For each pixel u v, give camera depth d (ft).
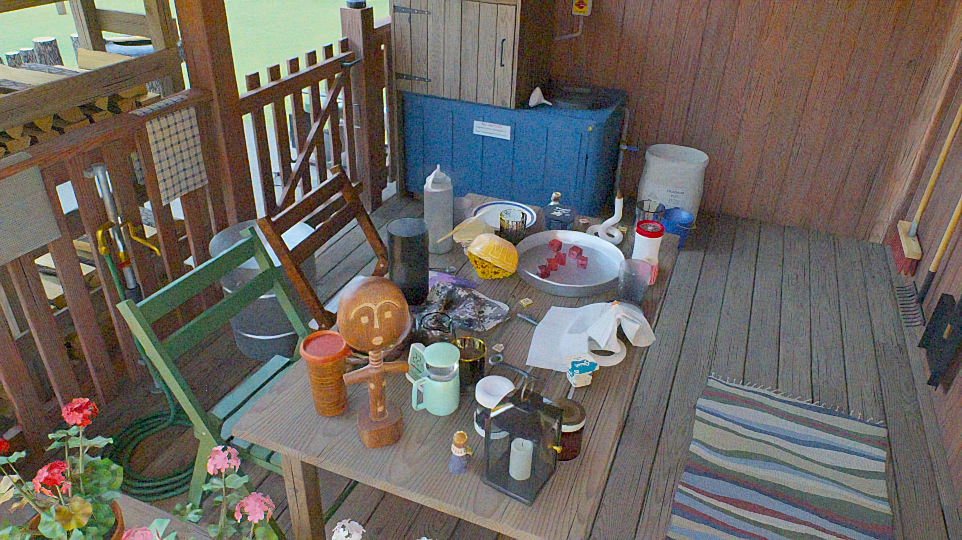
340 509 6.785
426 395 4.427
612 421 4.525
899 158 11.235
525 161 11.565
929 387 8.685
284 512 6.732
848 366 9.003
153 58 7.668
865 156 11.414
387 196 12.943
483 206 7.075
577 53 12.405
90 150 6.810
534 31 11.211
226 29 7.992
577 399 4.697
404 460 4.175
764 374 8.803
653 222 6.072
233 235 8.348
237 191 8.812
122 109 7.711
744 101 11.720
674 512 6.856
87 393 7.450
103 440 3.949
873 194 11.648
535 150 11.399
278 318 8.346
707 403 8.264
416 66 11.418
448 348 4.370
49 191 6.419
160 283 8.792
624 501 6.988
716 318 9.848
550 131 11.138
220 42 7.949
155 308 5.222
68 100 6.818
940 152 10.575
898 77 10.699
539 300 5.726
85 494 4.095
